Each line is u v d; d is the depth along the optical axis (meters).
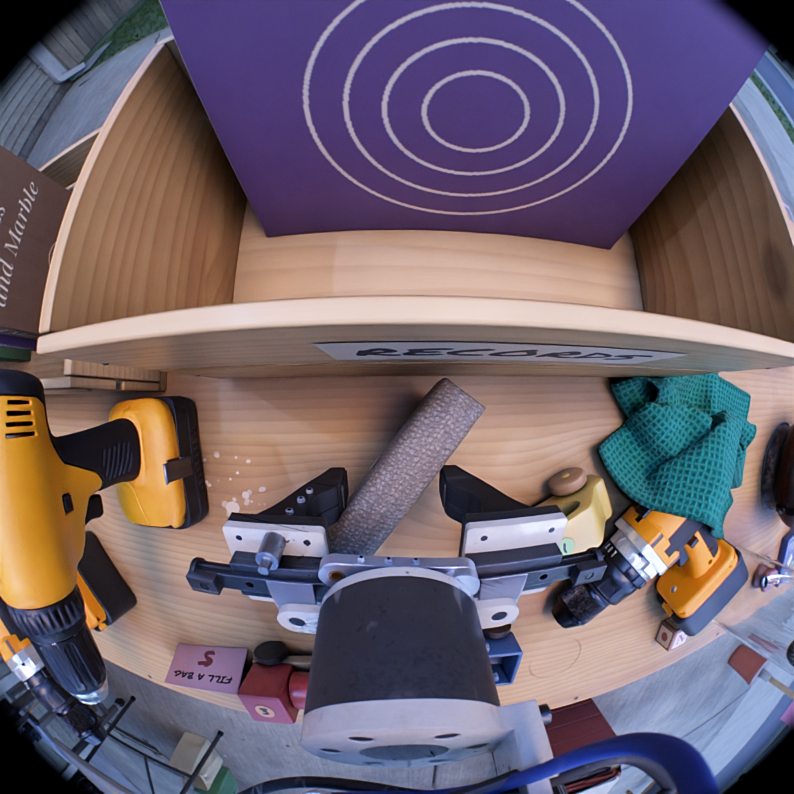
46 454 0.109
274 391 0.274
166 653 0.267
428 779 1.000
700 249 0.181
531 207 0.229
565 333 0.091
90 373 0.170
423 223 0.257
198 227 0.192
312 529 0.123
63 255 0.083
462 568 0.106
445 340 0.108
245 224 0.263
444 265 0.266
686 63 0.069
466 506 0.172
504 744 0.057
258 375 0.237
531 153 0.175
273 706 0.194
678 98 0.097
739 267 0.144
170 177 0.146
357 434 0.275
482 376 0.278
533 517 0.127
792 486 0.217
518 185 0.207
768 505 0.280
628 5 0.052
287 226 0.251
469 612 0.091
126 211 0.117
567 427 0.279
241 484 0.272
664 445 0.242
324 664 0.072
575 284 0.269
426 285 0.266
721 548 0.223
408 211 0.242
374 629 0.077
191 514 0.237
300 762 0.987
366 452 0.275
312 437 0.274
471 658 0.073
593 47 0.087
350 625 0.080
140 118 0.100
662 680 1.033
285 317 0.083
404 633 0.075
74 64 0.877
